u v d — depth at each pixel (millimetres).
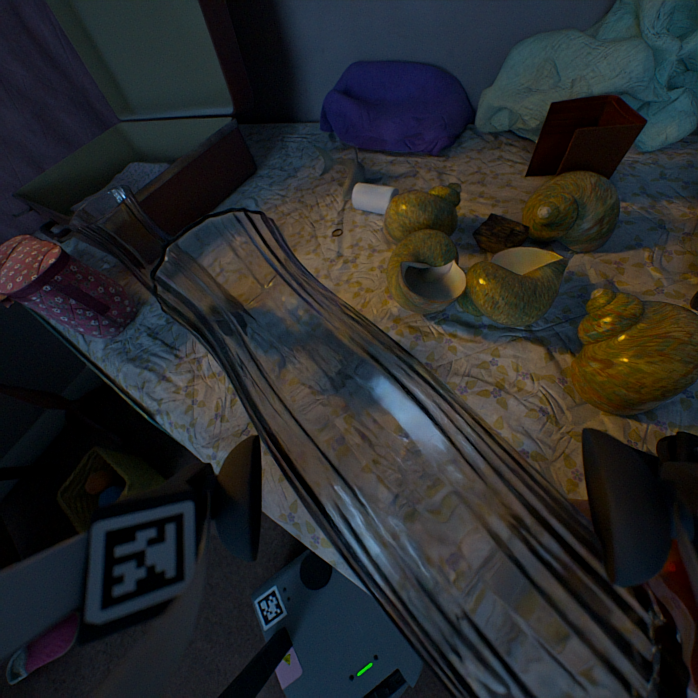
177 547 53
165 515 54
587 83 365
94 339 457
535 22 425
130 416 1046
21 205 743
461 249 383
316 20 566
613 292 234
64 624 689
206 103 622
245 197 586
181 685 615
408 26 506
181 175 498
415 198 341
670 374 196
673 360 195
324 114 596
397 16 501
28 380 948
